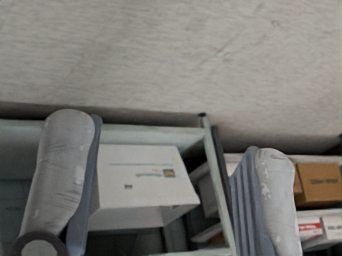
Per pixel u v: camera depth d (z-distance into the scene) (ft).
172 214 9.171
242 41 7.103
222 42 7.002
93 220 8.621
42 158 0.417
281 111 9.601
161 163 8.541
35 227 0.384
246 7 6.402
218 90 8.249
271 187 0.493
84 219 0.404
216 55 7.270
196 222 10.329
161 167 8.511
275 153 0.516
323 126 10.807
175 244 9.905
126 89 7.495
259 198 0.485
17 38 5.757
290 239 0.475
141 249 9.458
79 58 6.472
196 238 9.849
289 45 7.505
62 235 0.404
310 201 10.648
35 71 6.460
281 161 0.514
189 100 8.316
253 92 8.615
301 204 10.707
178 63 7.211
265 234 0.468
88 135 0.438
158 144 8.620
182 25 6.413
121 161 8.122
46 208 0.394
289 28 7.086
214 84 8.035
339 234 10.842
